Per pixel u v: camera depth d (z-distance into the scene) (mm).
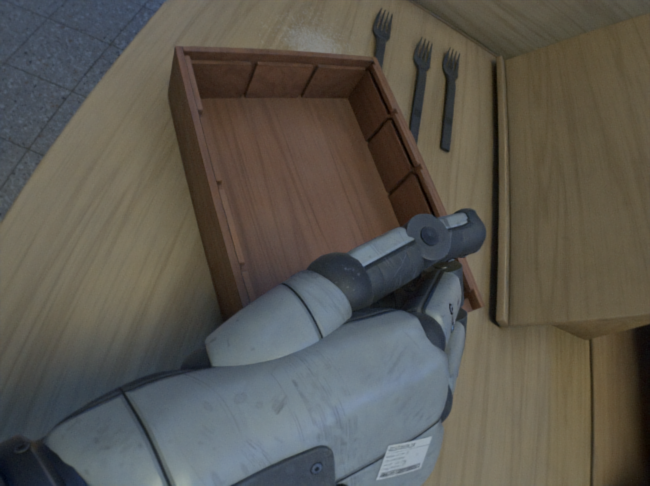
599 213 412
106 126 332
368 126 431
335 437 93
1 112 1097
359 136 439
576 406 439
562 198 449
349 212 395
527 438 393
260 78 376
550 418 416
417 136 481
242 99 393
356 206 402
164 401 83
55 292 271
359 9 544
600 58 512
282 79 388
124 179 322
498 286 432
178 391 86
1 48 1162
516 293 428
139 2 1462
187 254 322
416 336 110
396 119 392
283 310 105
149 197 326
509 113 567
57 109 1179
